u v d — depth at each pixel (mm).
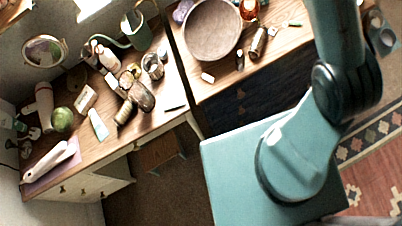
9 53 1005
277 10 1017
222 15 1035
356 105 373
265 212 486
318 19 372
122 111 1013
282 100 1497
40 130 1147
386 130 1456
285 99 1507
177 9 1081
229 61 1005
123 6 1086
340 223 374
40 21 960
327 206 462
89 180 1248
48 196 1196
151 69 1063
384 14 1657
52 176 1064
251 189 504
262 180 503
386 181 1381
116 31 1184
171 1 1176
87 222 1566
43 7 919
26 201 1080
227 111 1252
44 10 931
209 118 1227
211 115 1205
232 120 1407
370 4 929
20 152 1147
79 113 1121
